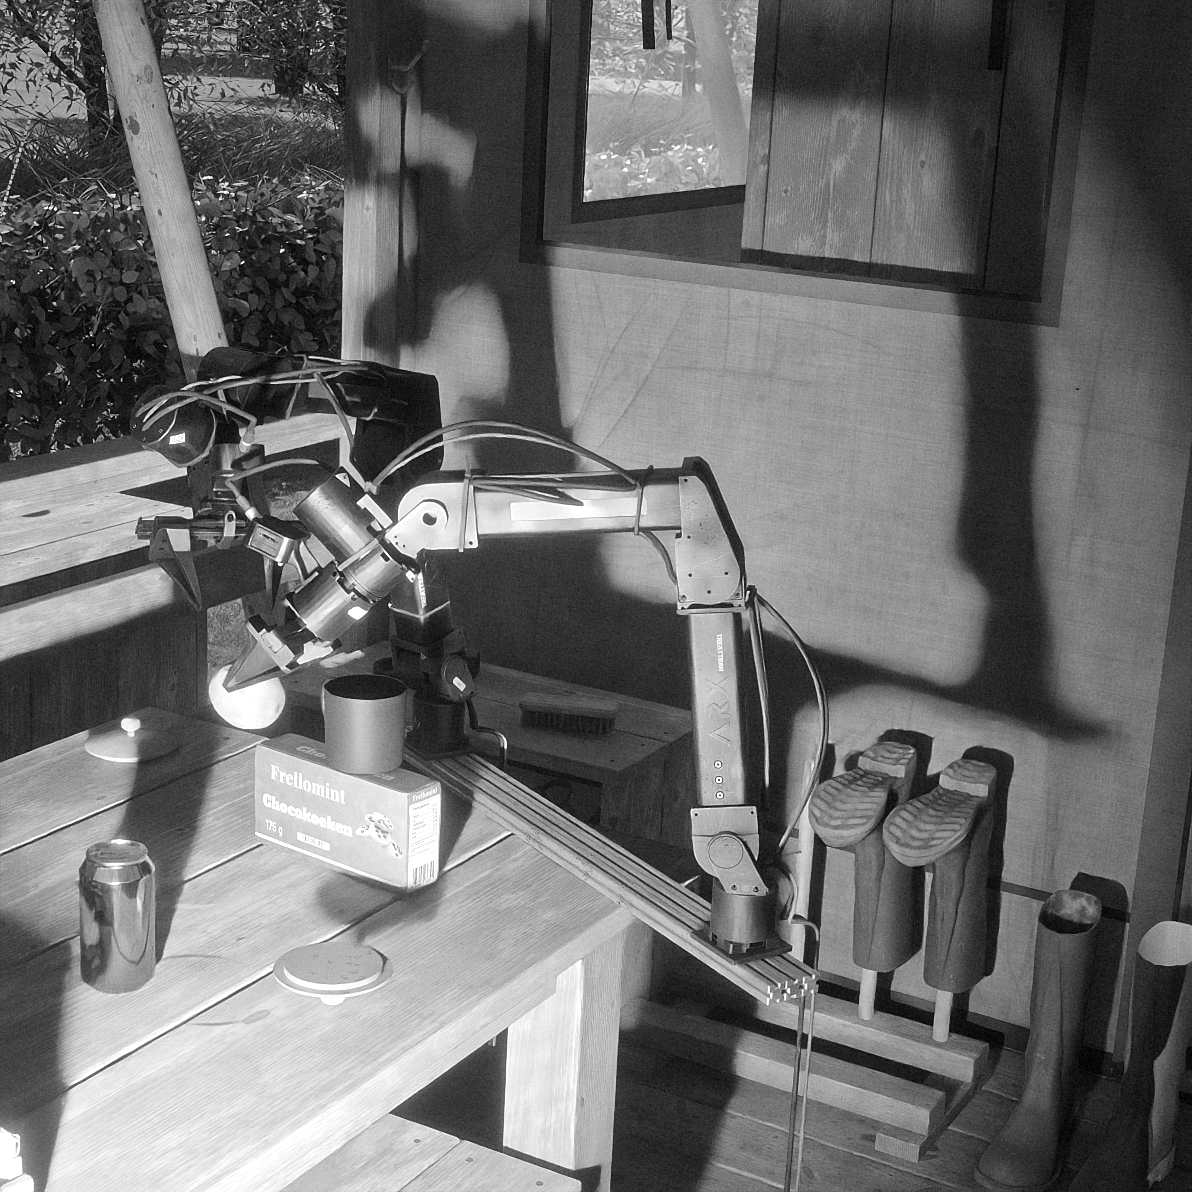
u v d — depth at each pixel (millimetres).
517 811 2292
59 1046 1784
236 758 2465
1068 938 3080
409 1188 2168
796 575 3492
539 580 3750
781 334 3415
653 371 3549
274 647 1867
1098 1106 3315
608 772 3236
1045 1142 3088
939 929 3267
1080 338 3170
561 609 3742
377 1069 1774
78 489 3066
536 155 3571
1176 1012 3013
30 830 2230
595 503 1865
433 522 1891
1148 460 3158
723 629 1884
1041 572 3279
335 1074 1762
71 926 2010
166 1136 1655
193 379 3999
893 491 3371
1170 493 3152
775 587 3517
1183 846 3257
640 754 3303
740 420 3484
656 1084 3311
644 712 3499
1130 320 3127
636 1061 3339
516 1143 2271
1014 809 3386
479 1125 3164
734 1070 3285
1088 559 3237
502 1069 3332
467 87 3612
